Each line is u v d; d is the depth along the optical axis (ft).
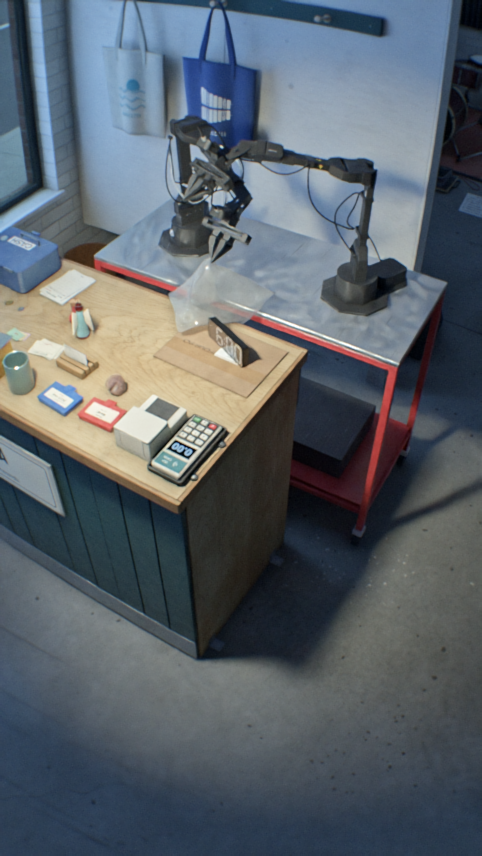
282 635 7.611
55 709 6.806
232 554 6.941
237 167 9.319
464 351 11.148
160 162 9.933
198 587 6.429
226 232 6.627
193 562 6.066
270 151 5.908
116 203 10.904
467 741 6.630
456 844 5.762
